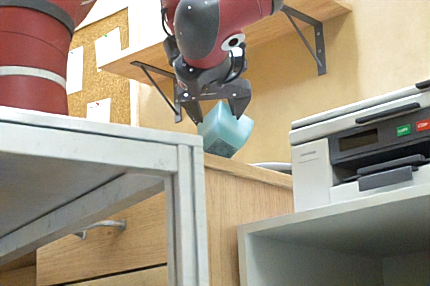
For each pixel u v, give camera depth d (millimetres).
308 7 2176
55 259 1807
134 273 1652
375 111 1596
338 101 2186
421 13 2078
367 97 2133
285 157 2261
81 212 1470
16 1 1253
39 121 1130
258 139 2330
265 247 1691
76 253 1768
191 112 1788
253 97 2367
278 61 2334
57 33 1273
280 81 2317
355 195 1577
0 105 1211
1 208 1543
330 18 2241
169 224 1225
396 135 1559
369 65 2146
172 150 1226
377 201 1484
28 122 1122
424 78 2042
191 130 2494
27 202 1511
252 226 1647
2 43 1239
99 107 2750
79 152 1150
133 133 1198
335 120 1649
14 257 1772
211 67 1623
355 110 1634
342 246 1829
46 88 1242
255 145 2333
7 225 1673
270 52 2357
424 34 2063
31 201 1505
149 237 1644
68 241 1791
